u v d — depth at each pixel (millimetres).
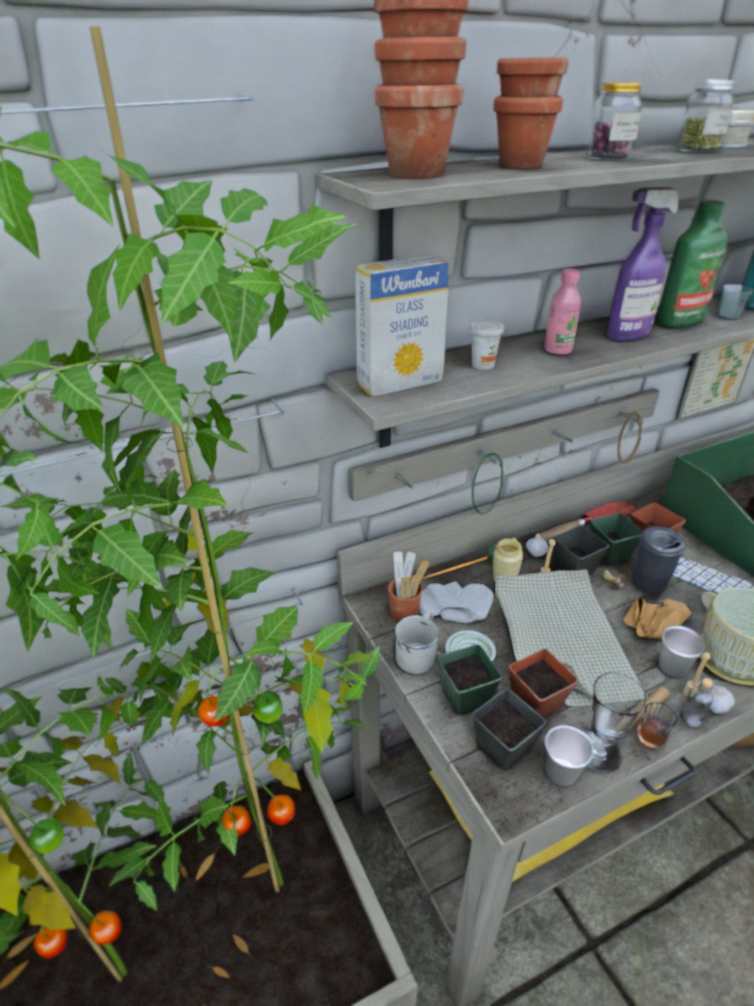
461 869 1514
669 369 1545
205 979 1338
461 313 1183
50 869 1084
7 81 731
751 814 1849
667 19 1045
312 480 1244
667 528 1366
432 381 1075
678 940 1587
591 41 1009
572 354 1171
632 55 1051
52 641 1180
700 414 1701
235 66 821
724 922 1617
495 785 1035
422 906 1668
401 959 1337
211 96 828
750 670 1153
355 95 903
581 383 1424
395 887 1708
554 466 1534
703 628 1219
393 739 1886
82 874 1513
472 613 1321
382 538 1376
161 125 820
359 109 915
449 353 1183
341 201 977
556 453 1505
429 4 738
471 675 1142
